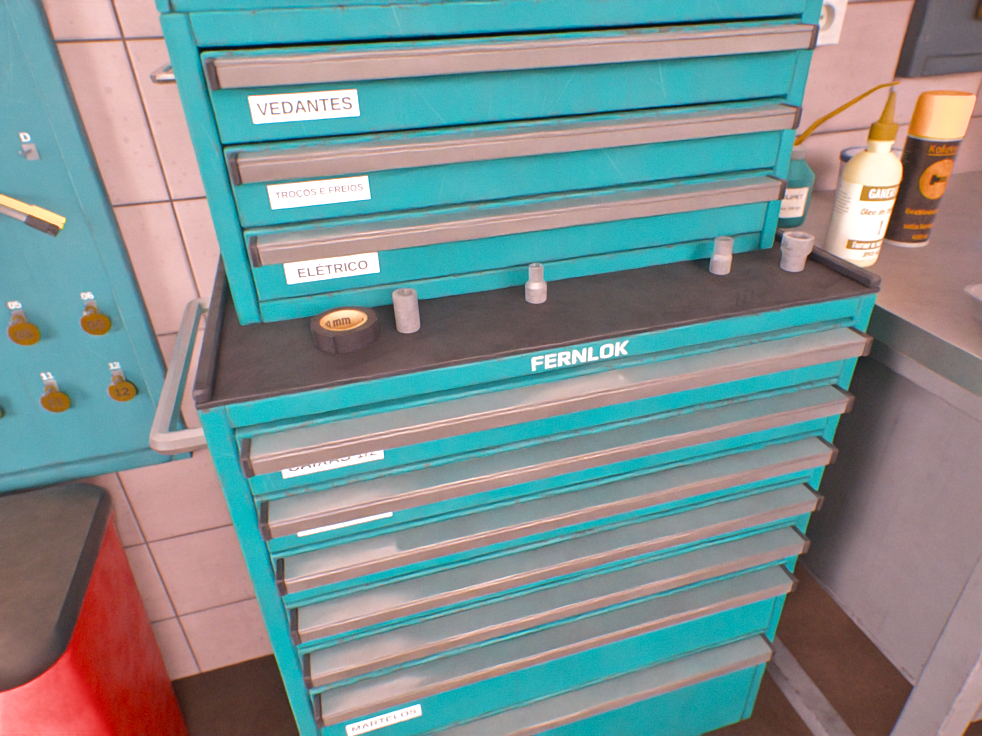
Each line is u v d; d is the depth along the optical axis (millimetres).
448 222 618
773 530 831
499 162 633
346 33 547
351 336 587
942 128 851
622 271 739
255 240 589
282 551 626
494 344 600
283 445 539
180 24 512
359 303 668
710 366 627
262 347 608
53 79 775
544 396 591
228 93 540
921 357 730
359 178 603
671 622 816
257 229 604
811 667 1326
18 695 744
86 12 777
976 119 1227
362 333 592
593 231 700
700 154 691
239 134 557
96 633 870
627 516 739
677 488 694
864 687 1287
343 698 729
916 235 923
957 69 1126
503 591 741
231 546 1221
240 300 632
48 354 941
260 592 644
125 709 935
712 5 622
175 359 727
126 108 835
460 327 631
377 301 673
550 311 656
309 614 654
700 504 768
